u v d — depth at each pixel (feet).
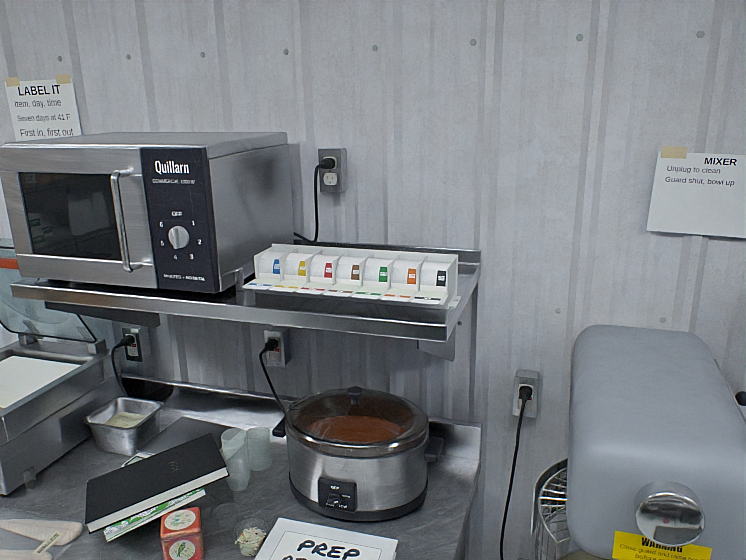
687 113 4.203
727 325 4.506
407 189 4.964
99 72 5.514
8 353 6.083
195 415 6.151
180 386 6.098
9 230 6.405
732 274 4.397
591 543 3.117
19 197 4.369
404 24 4.602
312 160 5.123
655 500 2.818
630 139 4.350
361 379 5.607
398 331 3.728
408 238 5.082
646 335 4.174
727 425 3.061
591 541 3.112
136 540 4.447
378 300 4.004
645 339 4.108
